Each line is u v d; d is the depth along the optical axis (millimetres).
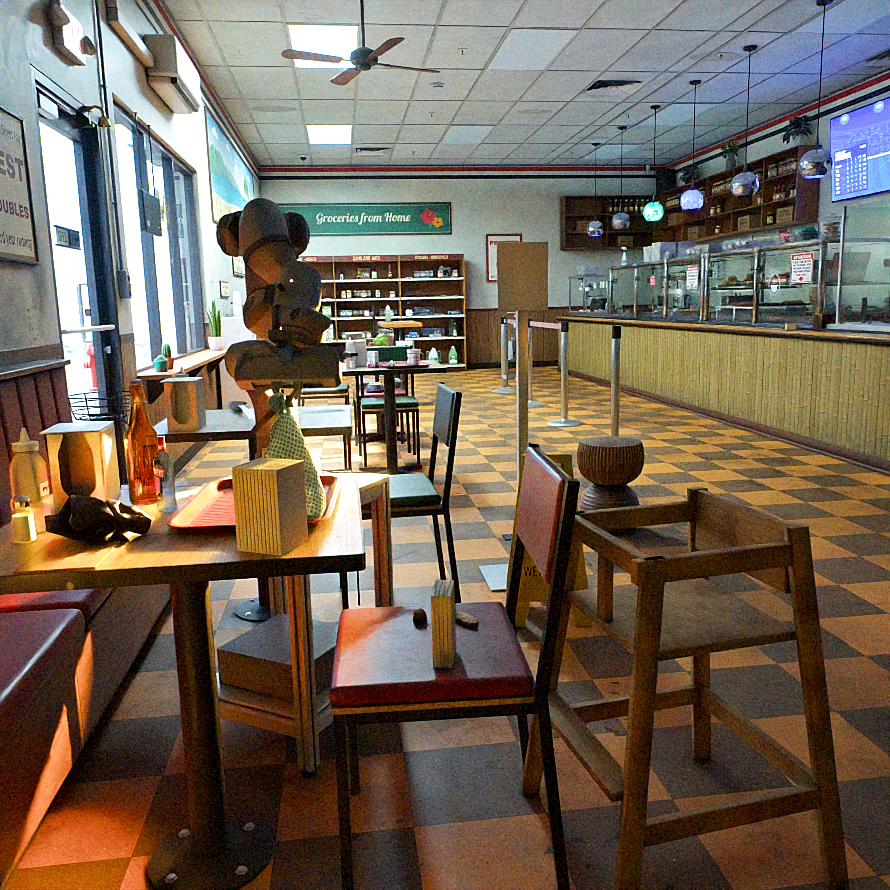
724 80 8347
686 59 7573
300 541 1387
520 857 1685
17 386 2711
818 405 5863
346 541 1405
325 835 1770
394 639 1670
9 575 1265
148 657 2693
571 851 1700
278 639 2202
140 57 5012
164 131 5734
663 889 1585
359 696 1465
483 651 1603
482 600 3133
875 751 2042
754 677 2451
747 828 1760
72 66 3744
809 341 5938
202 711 1617
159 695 2427
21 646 1696
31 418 2784
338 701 1463
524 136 10980
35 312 3151
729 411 7223
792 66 7872
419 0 5934
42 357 3195
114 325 4280
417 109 9293
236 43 6808
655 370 8889
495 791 1913
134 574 1288
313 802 1888
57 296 3413
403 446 6516
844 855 1573
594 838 1739
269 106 8991
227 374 7524
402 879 1629
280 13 6132
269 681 2087
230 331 7461
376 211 13071
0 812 1512
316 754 1985
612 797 1450
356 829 1787
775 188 9882
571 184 13426
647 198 13626
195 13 6086
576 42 6994
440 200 13188
